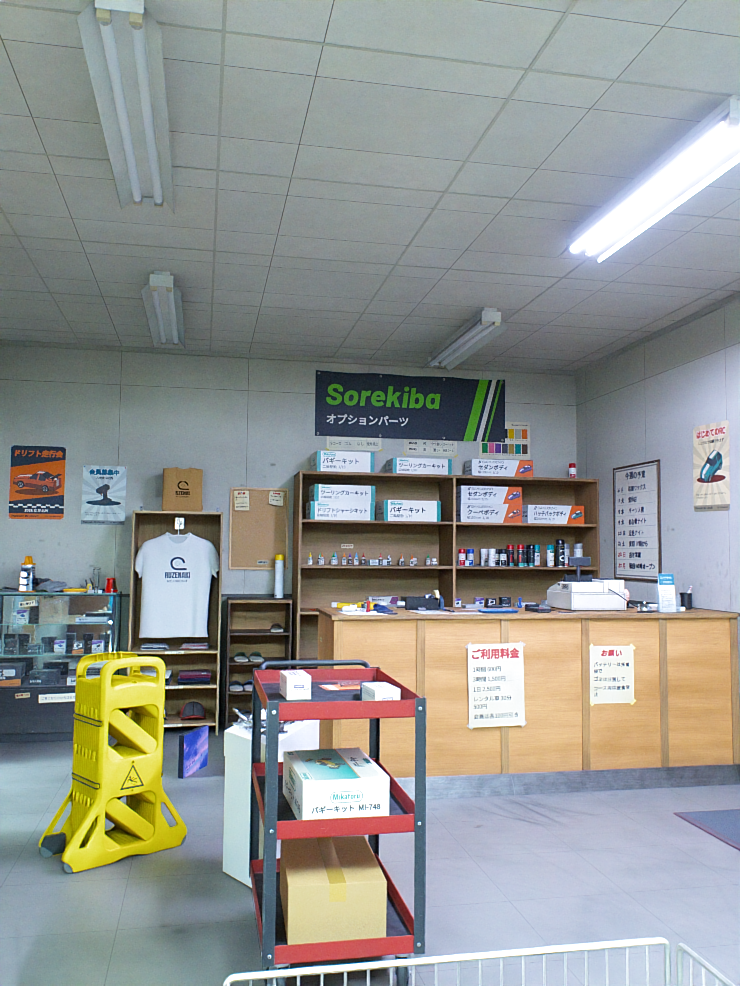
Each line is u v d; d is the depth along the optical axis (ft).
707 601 16.469
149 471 20.270
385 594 21.133
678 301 16.287
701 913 9.762
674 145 10.048
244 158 10.523
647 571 18.643
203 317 17.738
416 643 14.355
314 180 11.109
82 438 20.027
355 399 21.311
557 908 9.860
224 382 20.771
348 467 20.078
